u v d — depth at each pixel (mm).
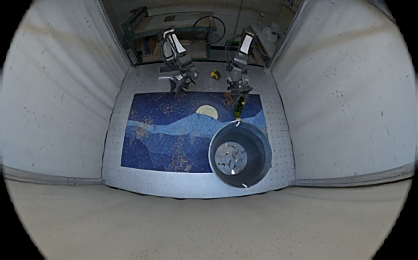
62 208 132
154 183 667
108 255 84
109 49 669
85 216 173
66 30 234
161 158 731
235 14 1554
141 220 278
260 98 950
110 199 398
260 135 599
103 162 672
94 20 408
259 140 617
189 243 198
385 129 130
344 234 72
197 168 724
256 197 598
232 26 1788
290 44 729
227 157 754
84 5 263
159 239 204
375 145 177
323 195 332
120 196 490
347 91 336
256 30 1413
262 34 1380
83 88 493
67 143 375
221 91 950
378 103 164
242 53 569
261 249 150
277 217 296
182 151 758
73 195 249
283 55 853
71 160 386
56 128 303
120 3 1046
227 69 1020
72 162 392
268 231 215
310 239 123
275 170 737
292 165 752
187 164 729
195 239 219
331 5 243
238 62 584
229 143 789
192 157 748
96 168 600
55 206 113
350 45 249
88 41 435
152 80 965
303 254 89
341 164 358
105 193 447
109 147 720
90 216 186
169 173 700
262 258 121
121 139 753
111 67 755
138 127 797
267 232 212
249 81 1014
